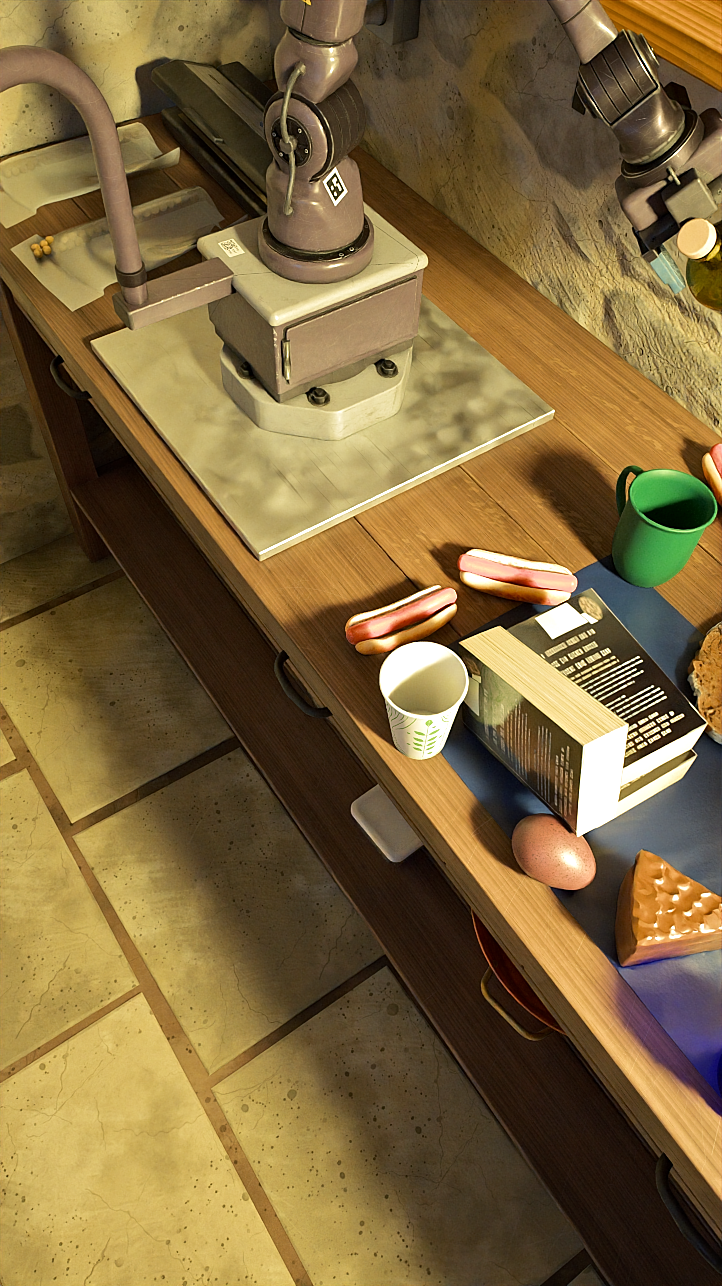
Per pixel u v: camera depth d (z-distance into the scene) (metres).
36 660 2.005
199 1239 1.428
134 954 1.667
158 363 1.224
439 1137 1.514
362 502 1.095
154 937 1.679
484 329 1.306
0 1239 1.424
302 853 1.775
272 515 1.080
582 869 0.817
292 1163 1.488
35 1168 1.476
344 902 1.723
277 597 1.034
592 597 0.923
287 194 0.965
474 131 1.326
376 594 1.040
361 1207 1.457
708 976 0.814
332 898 1.727
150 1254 1.416
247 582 1.047
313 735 1.644
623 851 0.875
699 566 1.074
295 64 0.891
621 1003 0.800
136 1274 1.403
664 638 1.015
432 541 1.085
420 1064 1.573
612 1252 1.227
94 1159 1.484
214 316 1.151
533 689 0.814
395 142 1.487
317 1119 1.523
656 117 0.763
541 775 0.829
